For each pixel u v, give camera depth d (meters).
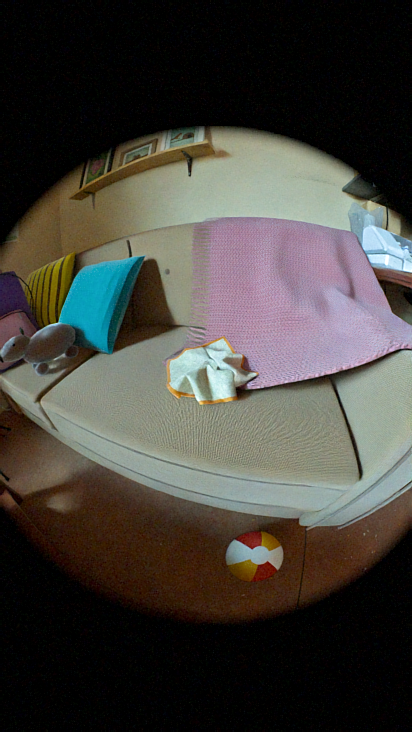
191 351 0.431
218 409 0.326
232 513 0.522
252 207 0.656
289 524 0.467
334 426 0.277
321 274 0.425
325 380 0.392
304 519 0.359
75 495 0.514
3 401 0.735
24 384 0.387
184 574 0.341
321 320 0.356
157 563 0.364
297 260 0.437
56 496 0.485
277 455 0.243
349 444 0.242
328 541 0.383
